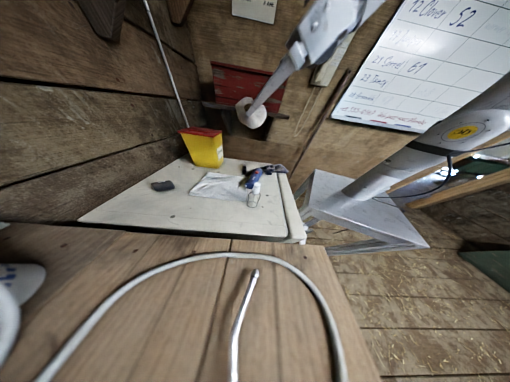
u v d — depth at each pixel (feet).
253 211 1.077
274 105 1.887
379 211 1.263
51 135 0.702
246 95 1.792
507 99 0.666
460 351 2.129
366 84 2.005
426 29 1.526
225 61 1.879
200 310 0.440
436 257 3.715
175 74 1.535
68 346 0.333
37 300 0.407
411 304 2.611
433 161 0.850
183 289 0.481
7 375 0.302
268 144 3.135
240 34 1.651
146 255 0.561
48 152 0.703
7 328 0.308
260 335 0.411
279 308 0.473
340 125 2.633
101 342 0.358
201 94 2.242
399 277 3.054
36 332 0.357
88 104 0.827
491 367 2.025
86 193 0.897
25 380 0.300
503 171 3.862
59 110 0.714
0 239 0.534
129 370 0.329
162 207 0.974
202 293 0.479
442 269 3.405
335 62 1.771
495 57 1.693
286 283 0.545
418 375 1.872
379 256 3.471
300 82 2.051
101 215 0.842
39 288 0.430
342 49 1.664
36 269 0.444
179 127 1.806
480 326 2.460
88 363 0.329
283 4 1.446
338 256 3.287
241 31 1.629
